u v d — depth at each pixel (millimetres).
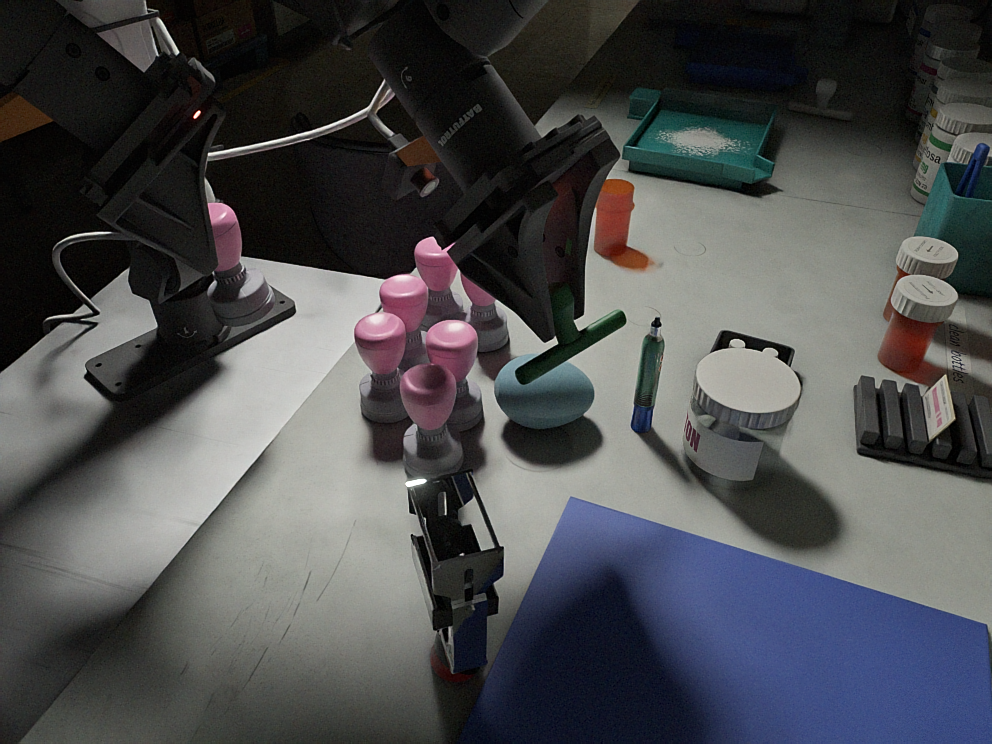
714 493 581
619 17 4583
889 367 693
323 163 1532
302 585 521
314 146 1507
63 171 3043
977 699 455
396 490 585
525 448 618
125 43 594
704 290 787
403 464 605
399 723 449
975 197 794
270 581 523
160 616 503
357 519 563
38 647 534
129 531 610
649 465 603
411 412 556
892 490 583
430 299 721
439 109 452
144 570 582
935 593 515
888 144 1054
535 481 591
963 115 865
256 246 2607
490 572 386
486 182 437
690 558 531
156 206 500
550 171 429
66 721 451
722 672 468
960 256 757
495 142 450
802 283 796
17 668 522
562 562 529
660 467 602
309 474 597
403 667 476
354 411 651
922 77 1078
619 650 479
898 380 680
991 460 586
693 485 588
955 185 792
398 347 602
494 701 455
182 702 459
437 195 1546
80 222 2734
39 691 510
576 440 624
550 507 572
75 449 678
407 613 504
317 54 4093
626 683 463
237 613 505
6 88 3435
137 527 613
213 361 771
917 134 1054
